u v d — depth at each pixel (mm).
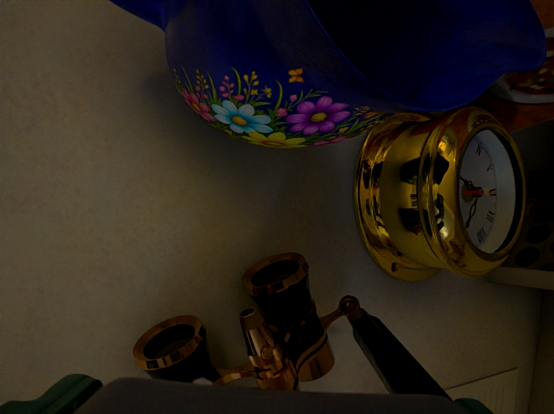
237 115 150
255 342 175
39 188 172
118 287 189
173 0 148
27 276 169
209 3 126
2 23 164
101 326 185
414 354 292
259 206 228
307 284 207
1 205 164
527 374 383
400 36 184
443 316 309
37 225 172
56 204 176
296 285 199
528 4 145
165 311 200
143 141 197
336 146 256
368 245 264
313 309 211
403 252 263
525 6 146
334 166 255
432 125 248
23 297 168
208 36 131
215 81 141
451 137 226
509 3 146
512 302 364
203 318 210
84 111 183
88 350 181
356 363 263
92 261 183
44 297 172
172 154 204
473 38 155
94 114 185
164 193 202
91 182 184
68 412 100
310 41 105
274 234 233
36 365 169
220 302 215
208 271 212
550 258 293
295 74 124
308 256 244
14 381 164
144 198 196
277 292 196
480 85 132
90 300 182
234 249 220
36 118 172
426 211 224
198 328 182
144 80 197
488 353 344
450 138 226
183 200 206
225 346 216
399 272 277
